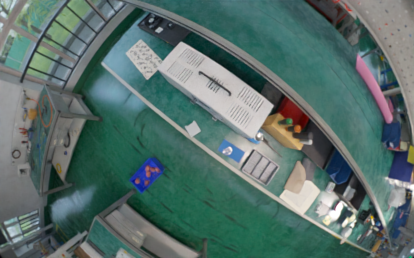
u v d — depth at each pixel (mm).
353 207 573
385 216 334
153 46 794
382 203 355
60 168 1329
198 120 759
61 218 1469
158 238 1259
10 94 403
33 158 800
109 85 1611
